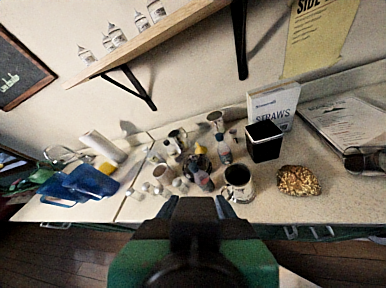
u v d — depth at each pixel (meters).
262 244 0.060
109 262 1.245
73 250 1.506
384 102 0.448
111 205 0.595
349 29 0.437
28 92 0.690
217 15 0.432
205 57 0.528
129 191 0.492
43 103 0.768
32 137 1.042
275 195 0.367
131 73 0.592
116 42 0.345
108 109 0.769
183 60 0.542
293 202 0.339
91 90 0.680
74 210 0.674
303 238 0.734
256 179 0.423
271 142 0.383
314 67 0.528
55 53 0.555
